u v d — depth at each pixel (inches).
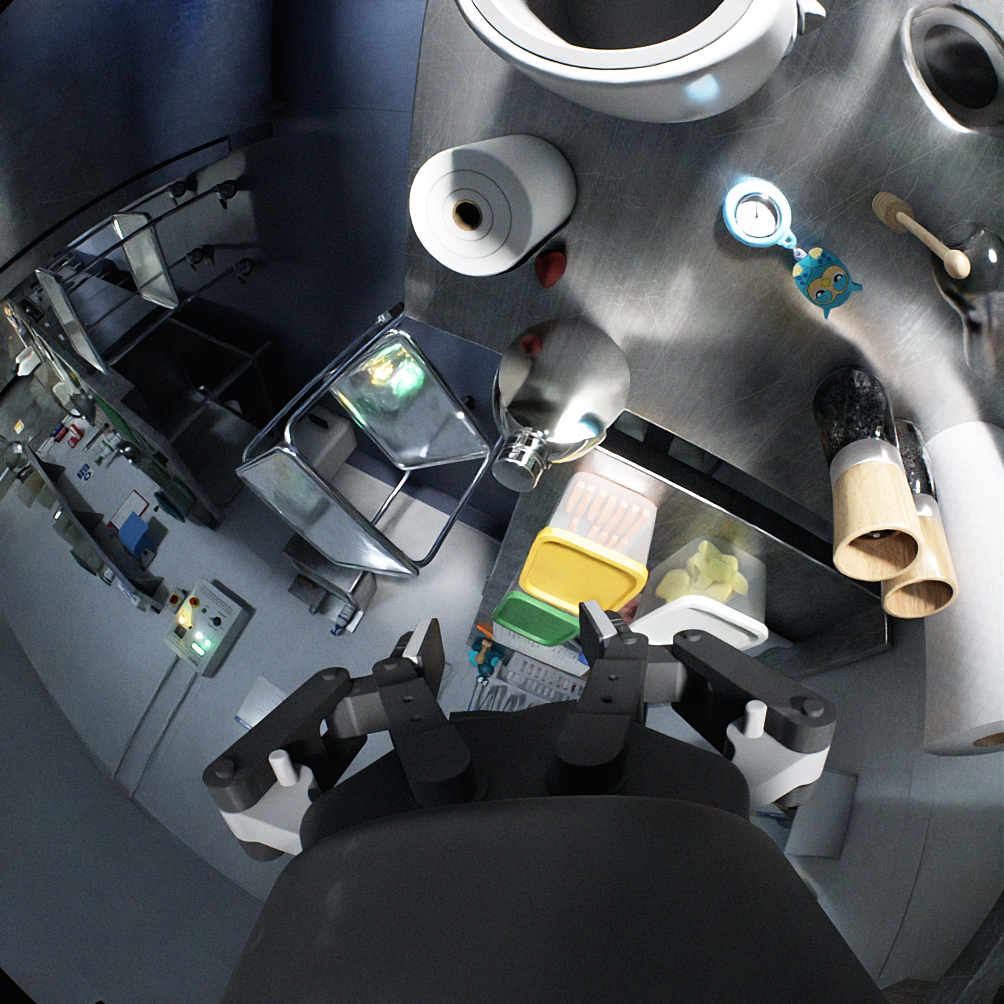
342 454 94.14
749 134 6.14
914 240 5.71
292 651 73.59
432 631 5.68
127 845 31.21
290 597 79.33
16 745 25.20
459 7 2.94
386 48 27.75
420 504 97.16
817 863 10.67
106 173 19.10
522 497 21.27
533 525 22.97
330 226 51.48
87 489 77.10
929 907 4.06
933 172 4.20
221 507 82.85
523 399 9.71
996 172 2.93
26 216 13.01
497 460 8.94
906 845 7.16
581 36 4.78
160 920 21.20
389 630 80.60
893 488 6.51
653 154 7.54
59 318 38.15
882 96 3.67
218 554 79.87
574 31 4.70
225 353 75.69
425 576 88.38
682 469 16.70
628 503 18.18
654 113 4.50
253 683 67.98
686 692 4.21
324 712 3.61
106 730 50.83
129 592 62.51
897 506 6.20
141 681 59.93
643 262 9.97
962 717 4.63
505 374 10.04
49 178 13.11
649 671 4.32
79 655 56.45
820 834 10.51
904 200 5.19
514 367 10.21
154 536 77.33
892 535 7.29
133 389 63.98
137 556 69.84
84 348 41.35
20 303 67.61
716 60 2.68
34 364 86.09
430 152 9.34
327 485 32.32
